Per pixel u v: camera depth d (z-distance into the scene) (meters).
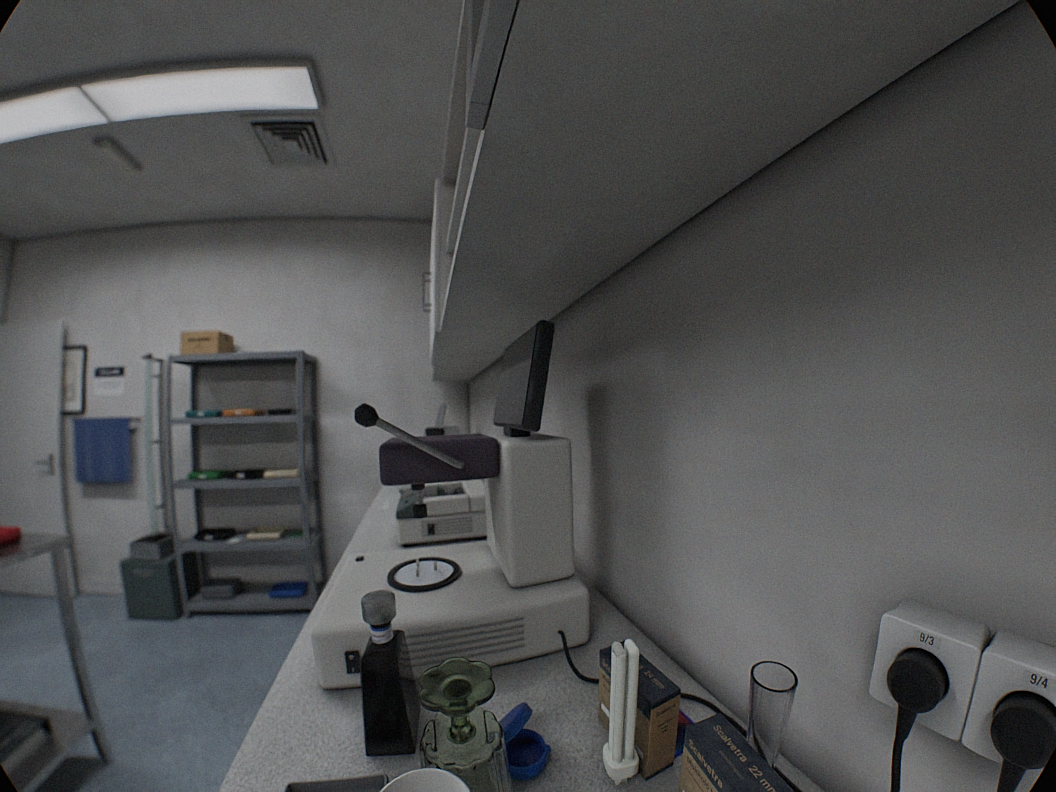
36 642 1.128
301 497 2.090
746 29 0.172
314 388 2.395
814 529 0.287
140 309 2.024
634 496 0.602
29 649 1.059
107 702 0.981
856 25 0.147
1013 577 0.130
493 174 0.344
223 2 0.847
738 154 0.299
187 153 1.520
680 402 0.485
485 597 0.517
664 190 0.372
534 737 0.344
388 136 1.763
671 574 0.499
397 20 1.105
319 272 2.471
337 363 2.493
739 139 0.278
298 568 2.329
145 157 1.435
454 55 1.305
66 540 0.787
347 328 2.524
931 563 0.184
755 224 0.343
